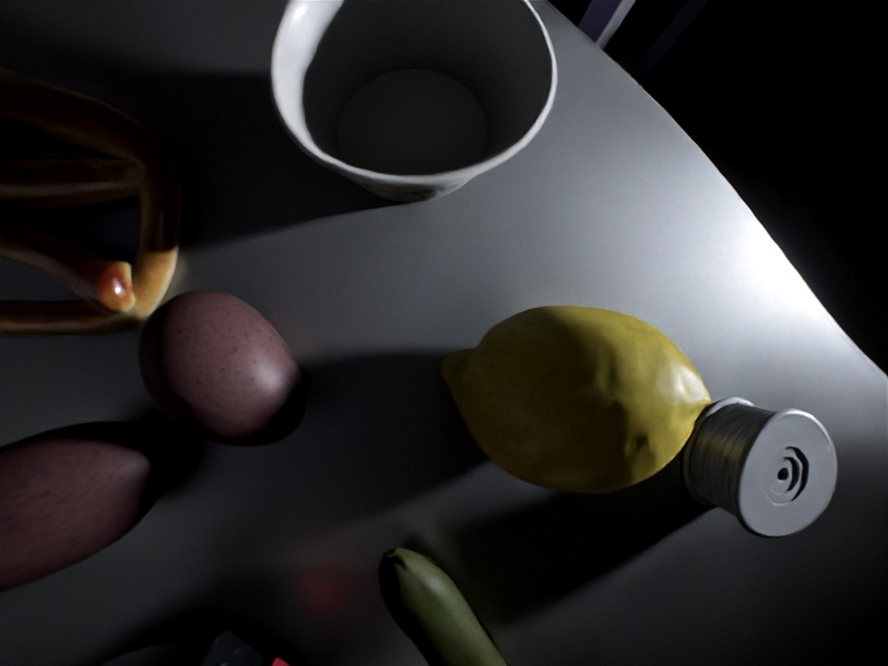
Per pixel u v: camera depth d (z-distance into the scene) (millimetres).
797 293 225
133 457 151
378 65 182
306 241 194
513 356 145
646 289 212
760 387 223
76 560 147
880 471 236
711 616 226
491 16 147
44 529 134
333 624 201
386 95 191
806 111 1019
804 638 234
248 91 186
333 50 154
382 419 200
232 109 186
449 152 195
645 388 129
